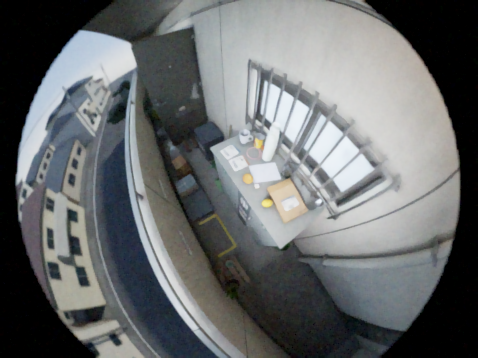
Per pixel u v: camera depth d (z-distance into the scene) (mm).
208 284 950
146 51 806
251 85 864
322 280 1352
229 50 758
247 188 933
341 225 764
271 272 1527
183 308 468
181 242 1042
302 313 1212
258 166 1009
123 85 5722
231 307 972
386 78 162
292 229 812
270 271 1533
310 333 1007
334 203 771
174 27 1075
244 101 1072
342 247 819
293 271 1518
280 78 574
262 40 492
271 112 920
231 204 1763
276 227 820
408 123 171
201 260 1236
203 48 996
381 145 334
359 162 533
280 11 253
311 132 738
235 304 1135
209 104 1841
